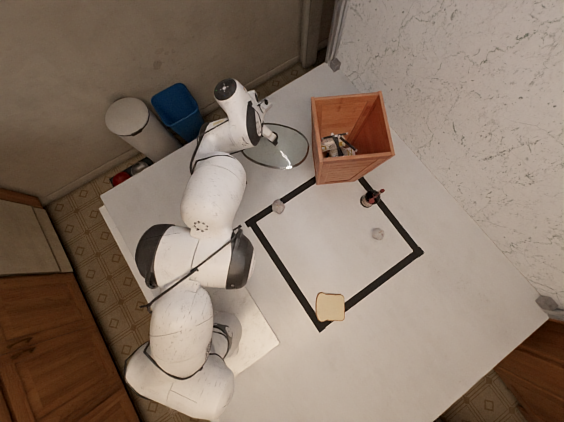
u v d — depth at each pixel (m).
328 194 0.968
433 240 0.924
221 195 0.388
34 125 1.376
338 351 0.838
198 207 0.366
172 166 0.998
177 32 1.399
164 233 0.391
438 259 0.908
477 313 0.864
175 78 1.636
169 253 0.375
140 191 0.974
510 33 0.533
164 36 1.376
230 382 0.504
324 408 0.799
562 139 0.563
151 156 1.747
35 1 0.989
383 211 0.951
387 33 0.791
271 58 1.987
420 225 0.938
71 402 1.206
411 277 0.893
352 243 0.923
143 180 0.984
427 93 0.793
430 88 0.773
